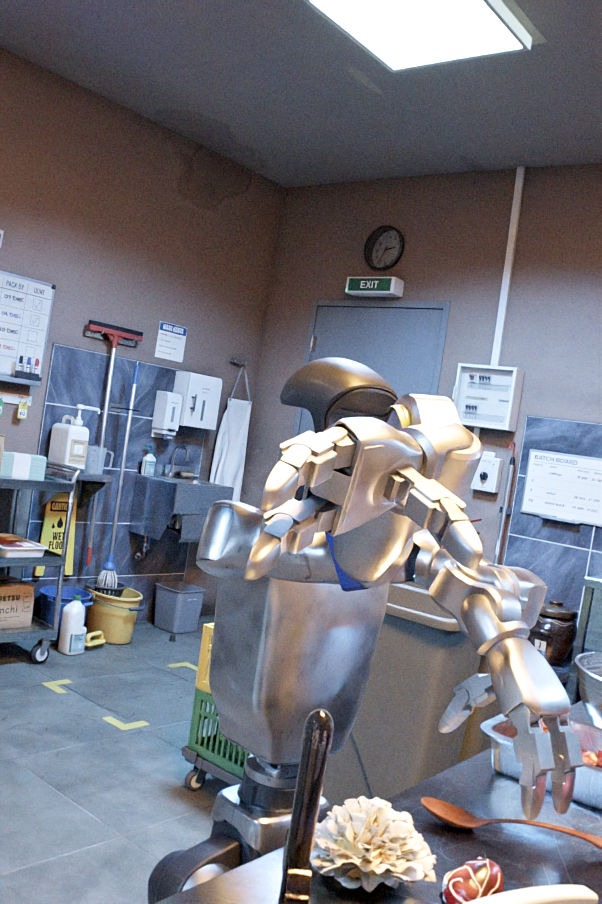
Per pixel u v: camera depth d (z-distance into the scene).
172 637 4.451
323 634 0.917
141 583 4.737
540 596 0.943
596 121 3.481
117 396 4.423
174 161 4.508
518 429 4.142
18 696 3.206
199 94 3.895
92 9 3.126
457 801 0.817
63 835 2.189
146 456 4.584
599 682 1.012
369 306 4.774
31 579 4.132
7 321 3.823
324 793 1.947
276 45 3.262
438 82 3.382
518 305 4.188
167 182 4.492
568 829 0.734
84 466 4.068
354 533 0.735
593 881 0.673
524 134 3.777
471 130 3.844
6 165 3.707
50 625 3.732
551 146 3.862
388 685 1.848
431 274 4.531
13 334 3.859
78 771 2.623
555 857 0.713
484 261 4.329
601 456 3.850
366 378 0.931
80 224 4.087
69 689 3.402
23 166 3.778
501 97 3.421
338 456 0.561
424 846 0.633
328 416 0.925
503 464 4.180
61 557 3.658
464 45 2.925
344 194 4.958
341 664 0.950
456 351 4.399
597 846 0.717
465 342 4.368
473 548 0.539
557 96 3.311
